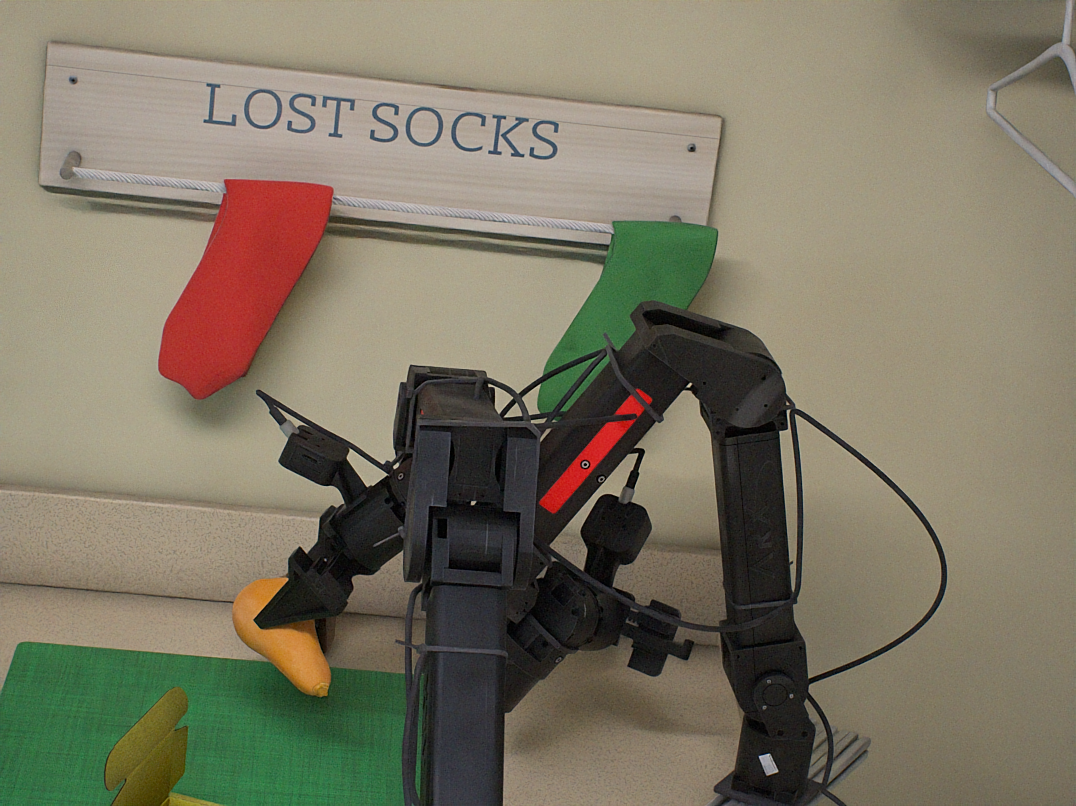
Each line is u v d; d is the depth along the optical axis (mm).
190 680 2225
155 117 2238
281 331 2327
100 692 2183
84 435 2351
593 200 2284
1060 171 1971
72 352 2323
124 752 1854
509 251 2312
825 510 2414
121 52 2219
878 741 2499
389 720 2198
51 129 2237
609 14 2244
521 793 2103
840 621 2453
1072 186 1929
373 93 2241
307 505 2385
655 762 2187
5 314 2308
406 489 2020
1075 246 2338
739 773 2099
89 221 2283
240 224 2207
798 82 2273
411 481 1770
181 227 2289
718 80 2269
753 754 2082
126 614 2342
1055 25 2268
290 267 2222
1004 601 2455
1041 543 2437
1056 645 2474
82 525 2359
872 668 2472
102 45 2231
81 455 2357
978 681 2483
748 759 2087
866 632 2459
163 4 2222
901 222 2322
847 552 2430
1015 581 2449
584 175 2276
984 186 2315
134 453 2359
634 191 2283
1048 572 2447
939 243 2331
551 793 2110
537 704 2267
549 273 2321
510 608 1993
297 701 2212
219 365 2242
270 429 2358
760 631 2037
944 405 2384
